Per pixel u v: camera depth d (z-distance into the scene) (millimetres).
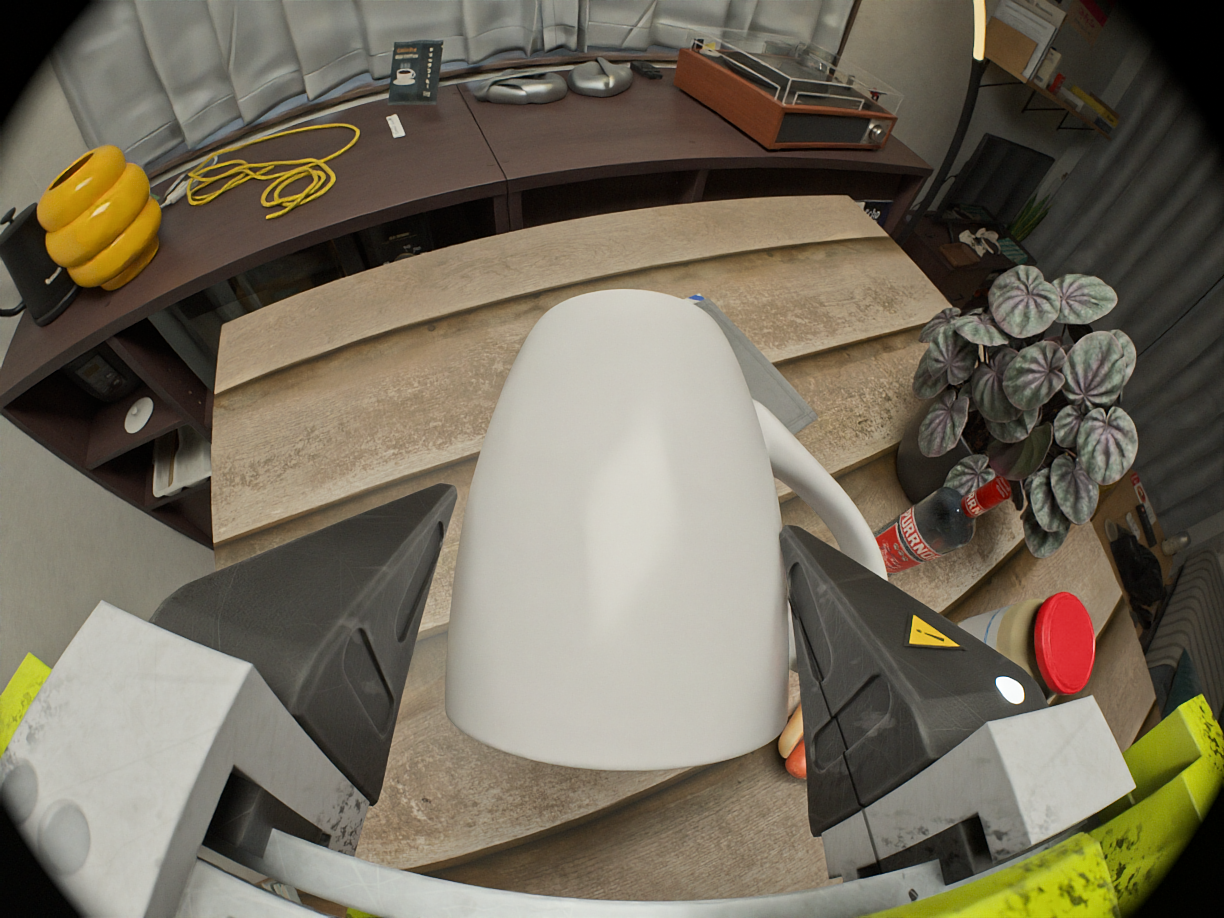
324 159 542
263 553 58
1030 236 1783
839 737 61
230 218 484
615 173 582
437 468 351
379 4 519
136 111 438
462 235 879
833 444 394
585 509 84
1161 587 830
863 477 383
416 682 282
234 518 314
